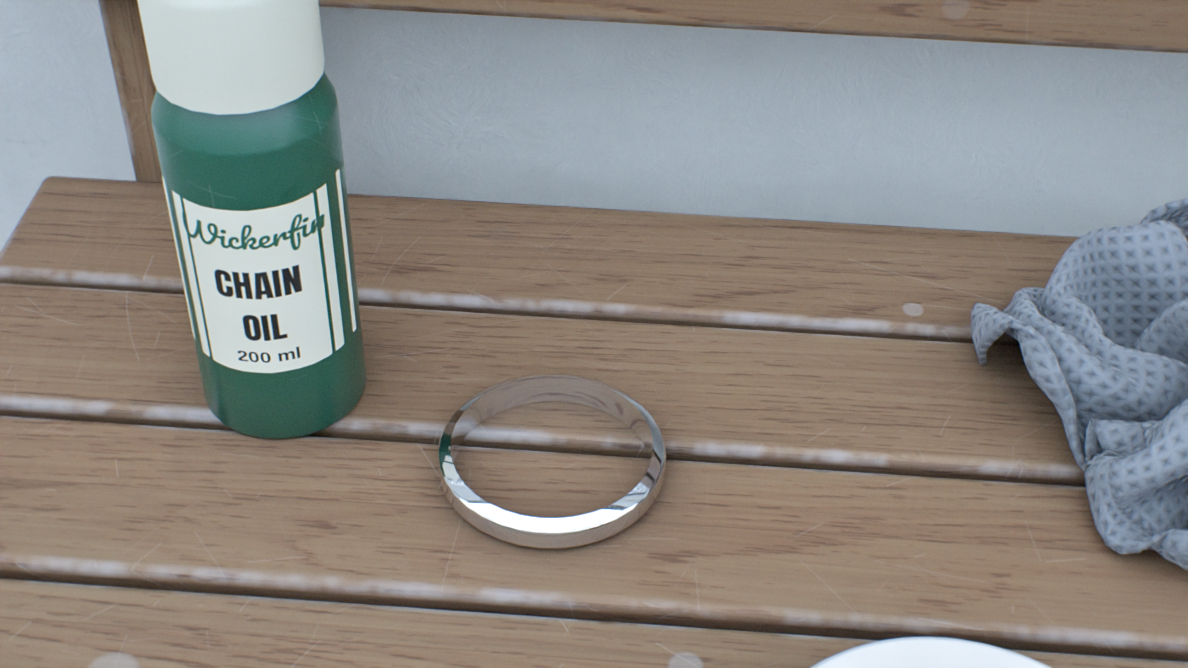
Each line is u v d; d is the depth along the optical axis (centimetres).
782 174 67.0
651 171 67.4
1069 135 64.7
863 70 63.4
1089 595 45.2
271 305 45.7
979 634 44.3
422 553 45.9
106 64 65.9
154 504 47.1
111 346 52.6
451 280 55.6
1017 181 66.3
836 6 50.9
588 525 45.5
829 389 51.7
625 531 46.7
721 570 45.6
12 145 68.9
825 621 44.5
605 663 43.0
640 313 54.7
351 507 47.2
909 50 62.7
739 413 50.7
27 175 69.9
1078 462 48.4
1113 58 62.3
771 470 48.8
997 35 51.1
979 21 50.9
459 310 55.2
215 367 48.0
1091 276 52.9
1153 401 48.3
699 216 58.9
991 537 46.8
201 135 42.2
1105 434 47.4
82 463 48.4
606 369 52.2
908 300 55.3
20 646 43.0
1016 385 52.0
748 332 53.8
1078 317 50.7
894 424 50.5
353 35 64.1
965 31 51.1
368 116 66.6
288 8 40.7
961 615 44.5
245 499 47.4
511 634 43.7
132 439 49.2
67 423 49.7
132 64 56.6
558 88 65.0
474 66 64.6
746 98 64.7
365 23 63.7
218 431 49.6
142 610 44.0
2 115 67.9
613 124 66.0
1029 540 46.7
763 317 54.6
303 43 41.8
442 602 45.0
